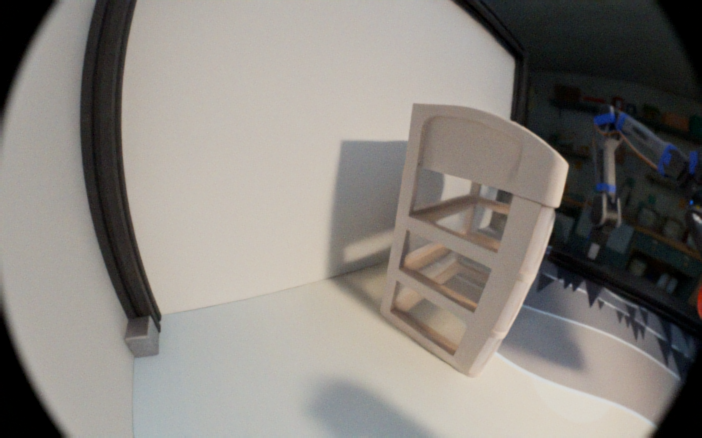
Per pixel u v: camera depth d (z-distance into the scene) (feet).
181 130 0.737
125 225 0.622
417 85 1.326
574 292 1.309
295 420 0.586
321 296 1.245
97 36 0.329
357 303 1.221
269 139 0.963
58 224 0.310
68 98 0.308
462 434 0.542
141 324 0.661
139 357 0.611
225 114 0.820
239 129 0.875
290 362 0.817
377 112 1.232
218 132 0.828
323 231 1.283
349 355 0.890
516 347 0.908
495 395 0.677
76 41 0.257
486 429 0.544
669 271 3.420
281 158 1.024
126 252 0.622
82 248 0.428
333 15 0.900
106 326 0.470
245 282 1.102
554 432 0.448
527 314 1.137
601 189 1.438
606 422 0.374
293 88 0.942
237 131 0.872
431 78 1.373
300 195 1.138
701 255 0.291
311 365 0.820
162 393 0.521
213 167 0.861
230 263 1.028
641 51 2.397
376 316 1.136
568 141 6.537
